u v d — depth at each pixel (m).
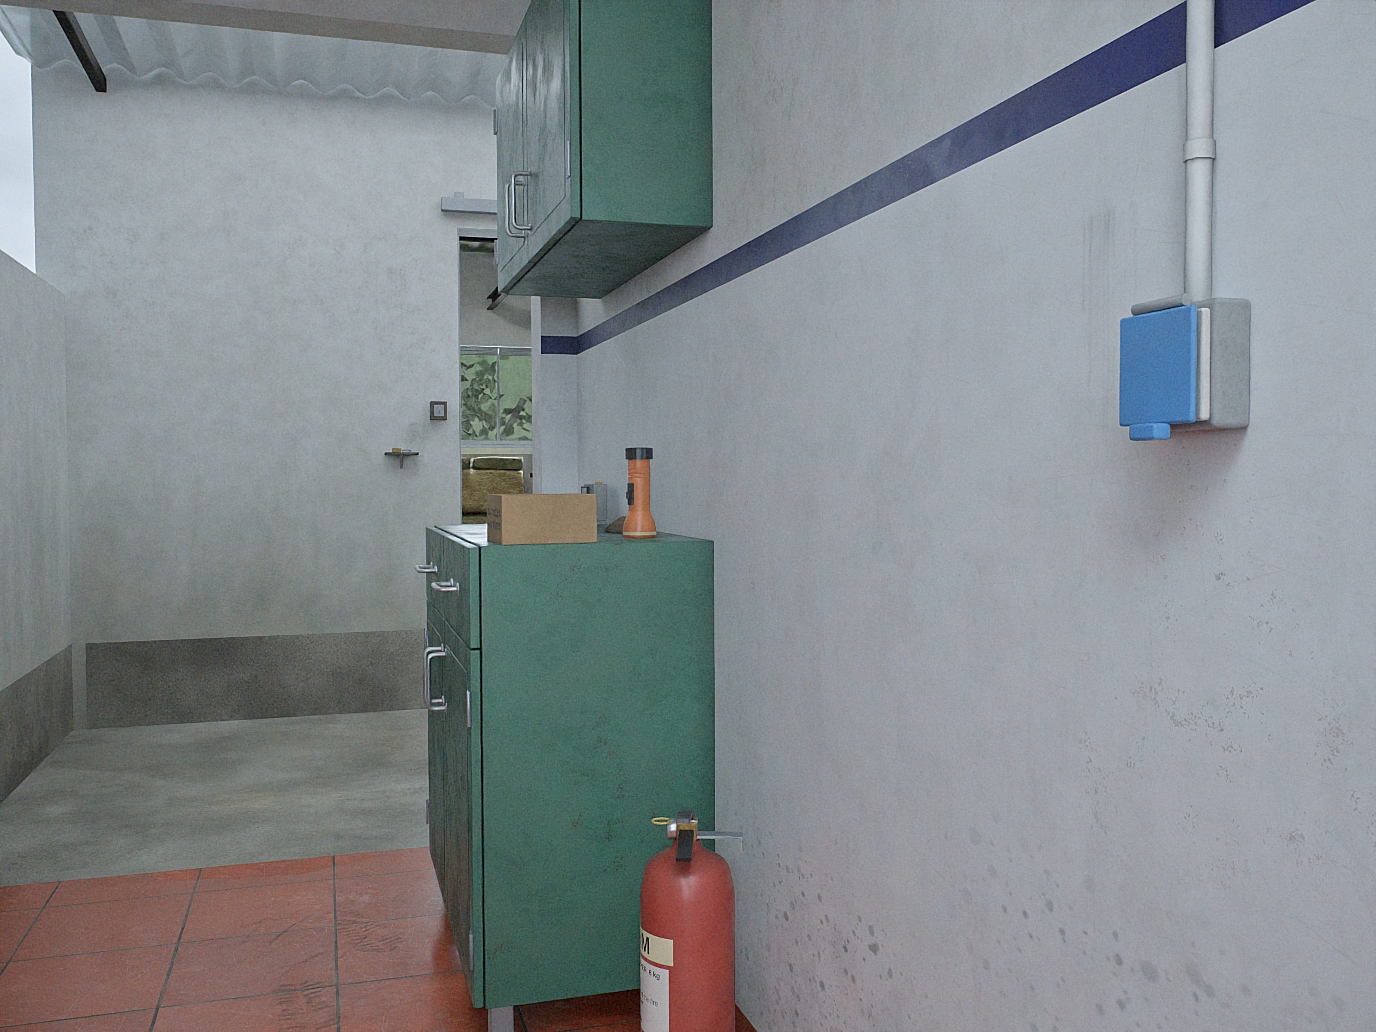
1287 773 0.871
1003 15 1.216
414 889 2.932
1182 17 0.965
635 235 2.193
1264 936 0.894
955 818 1.333
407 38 3.214
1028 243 1.179
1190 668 0.967
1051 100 1.139
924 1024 1.409
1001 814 1.241
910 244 1.415
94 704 4.816
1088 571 1.094
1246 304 0.894
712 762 2.154
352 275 5.058
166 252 4.843
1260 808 0.896
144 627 4.862
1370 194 0.795
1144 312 0.939
